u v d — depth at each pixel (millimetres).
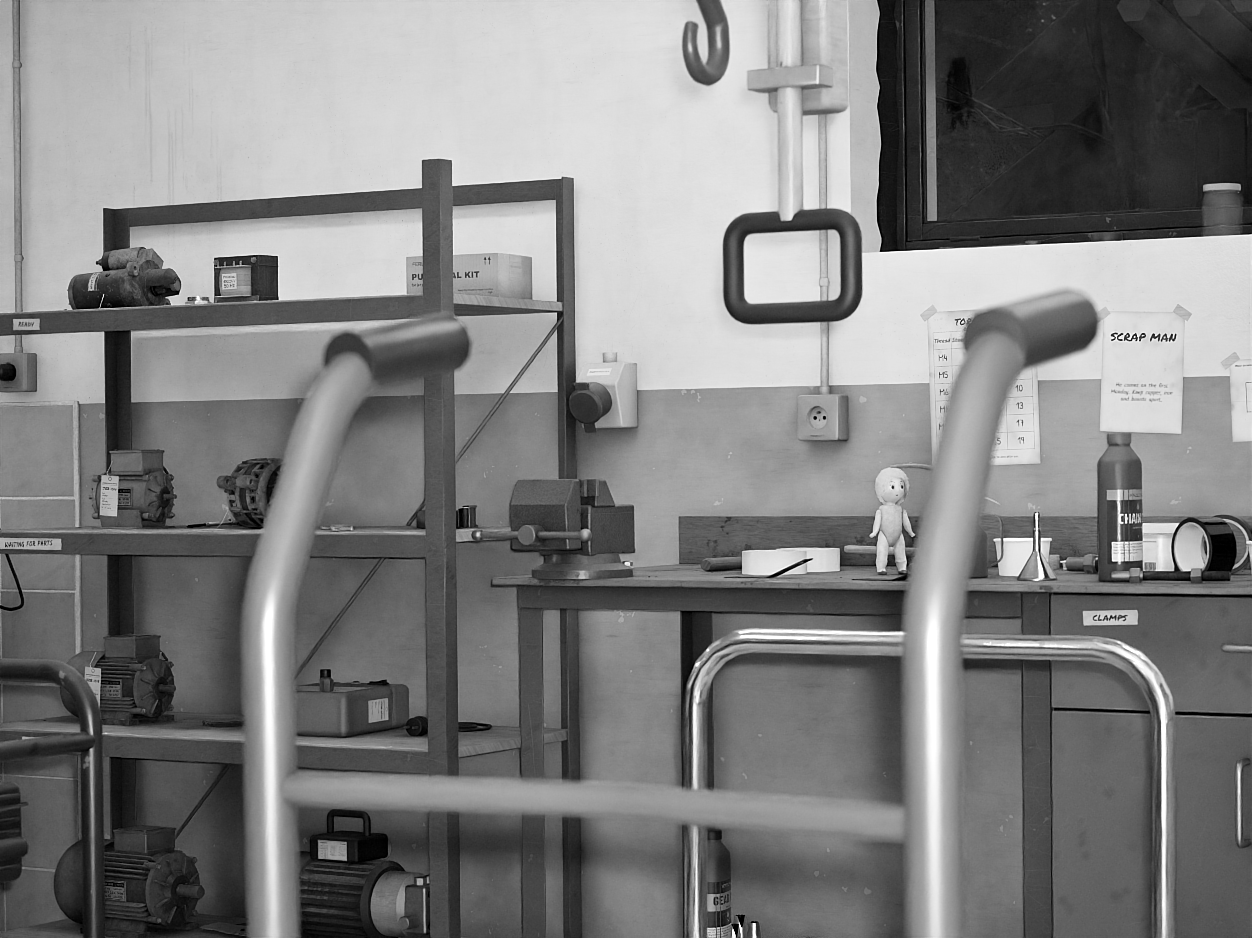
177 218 6206
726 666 5586
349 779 1413
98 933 3253
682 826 5540
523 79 5800
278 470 5749
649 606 4924
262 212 6094
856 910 5454
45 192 6420
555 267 5767
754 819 1308
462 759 5888
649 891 5675
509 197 5790
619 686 5704
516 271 5672
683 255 5623
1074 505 5230
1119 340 5184
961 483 1268
